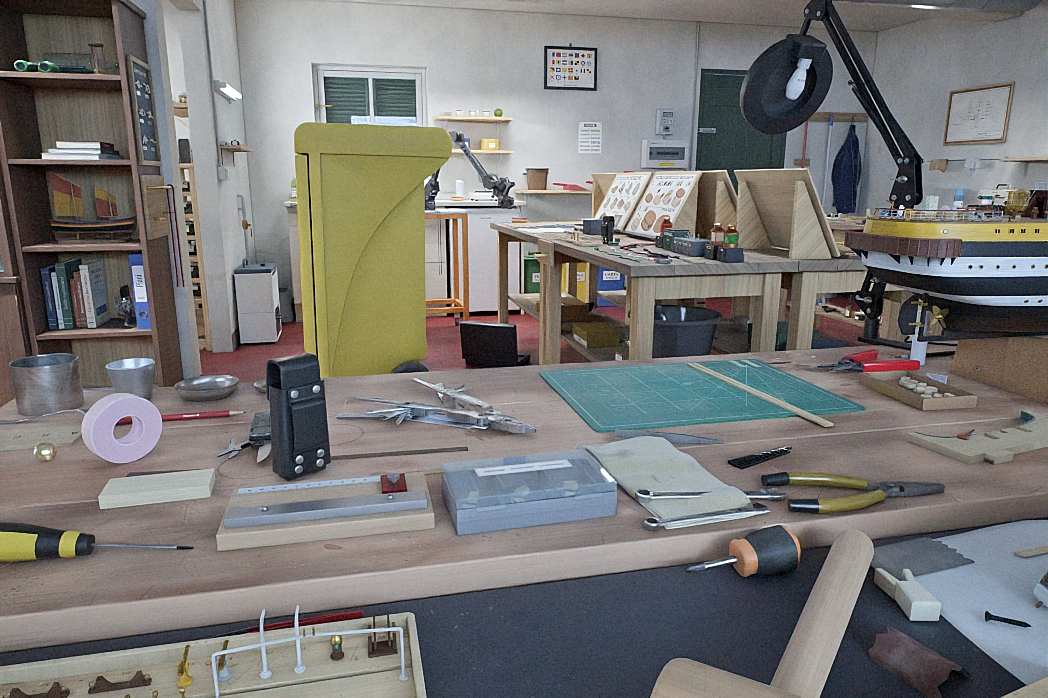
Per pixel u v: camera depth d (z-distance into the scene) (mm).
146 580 516
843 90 6596
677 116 6288
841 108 6632
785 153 6605
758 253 2632
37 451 728
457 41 5728
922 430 829
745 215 2754
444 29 5685
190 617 503
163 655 439
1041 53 5017
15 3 2770
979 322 898
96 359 3306
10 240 2798
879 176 6615
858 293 1308
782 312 5174
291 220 5215
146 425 738
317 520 577
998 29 5336
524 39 5843
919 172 1180
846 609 467
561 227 4038
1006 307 859
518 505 589
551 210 6219
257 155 5580
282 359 670
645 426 833
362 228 3258
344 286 3297
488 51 5799
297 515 574
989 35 5413
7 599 492
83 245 2903
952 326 919
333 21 5488
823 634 429
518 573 555
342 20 5501
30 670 422
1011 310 865
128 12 2845
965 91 5639
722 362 1126
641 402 923
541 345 3557
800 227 2408
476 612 512
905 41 6225
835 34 1328
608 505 612
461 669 453
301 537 569
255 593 510
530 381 1027
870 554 549
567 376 1044
